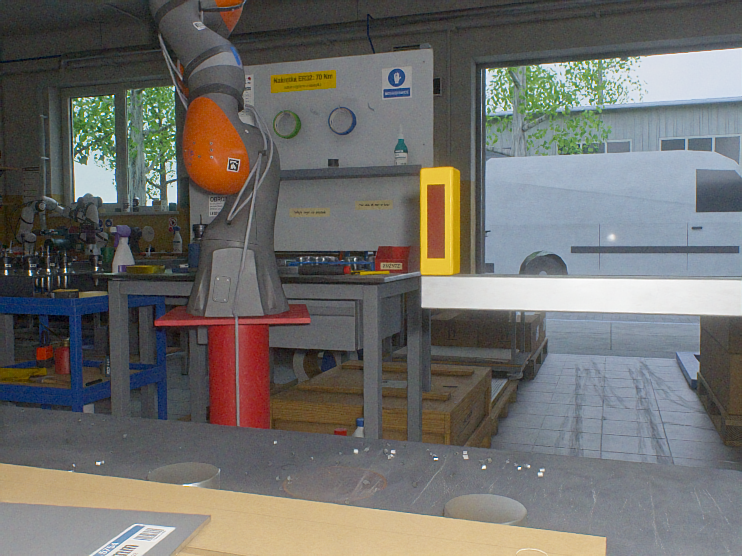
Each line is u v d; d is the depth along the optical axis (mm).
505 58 6316
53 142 7825
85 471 466
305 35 6627
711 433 3617
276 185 1682
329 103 2364
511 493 421
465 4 6252
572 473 456
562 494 419
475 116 6498
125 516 345
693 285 560
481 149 6559
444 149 6380
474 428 3075
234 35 6763
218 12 1704
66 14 7026
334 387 2837
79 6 6789
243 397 1630
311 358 4239
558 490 426
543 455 494
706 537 358
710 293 557
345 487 433
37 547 311
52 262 2355
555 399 4399
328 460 486
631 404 4258
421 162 2274
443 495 418
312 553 310
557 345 6621
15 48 7858
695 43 5863
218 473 423
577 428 3726
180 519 341
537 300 599
